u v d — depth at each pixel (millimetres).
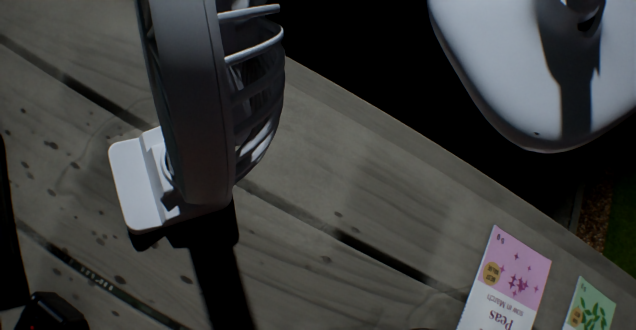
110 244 259
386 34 1460
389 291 298
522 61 80
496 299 314
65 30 288
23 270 236
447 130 1413
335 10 1436
